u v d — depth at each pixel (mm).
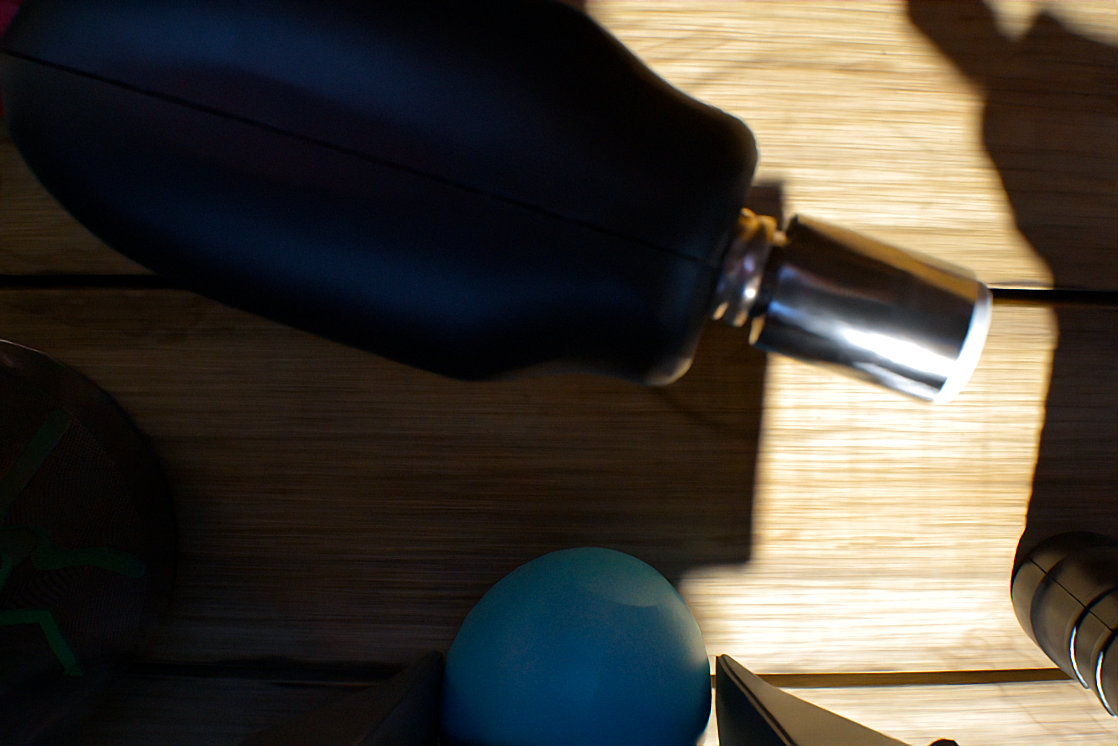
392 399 224
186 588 234
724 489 230
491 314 82
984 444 228
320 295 84
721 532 233
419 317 83
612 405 225
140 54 79
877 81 208
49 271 215
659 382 87
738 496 230
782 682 245
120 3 78
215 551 232
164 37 78
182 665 246
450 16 78
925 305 81
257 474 227
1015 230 216
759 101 209
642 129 79
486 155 78
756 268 84
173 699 241
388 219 80
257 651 238
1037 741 248
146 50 78
